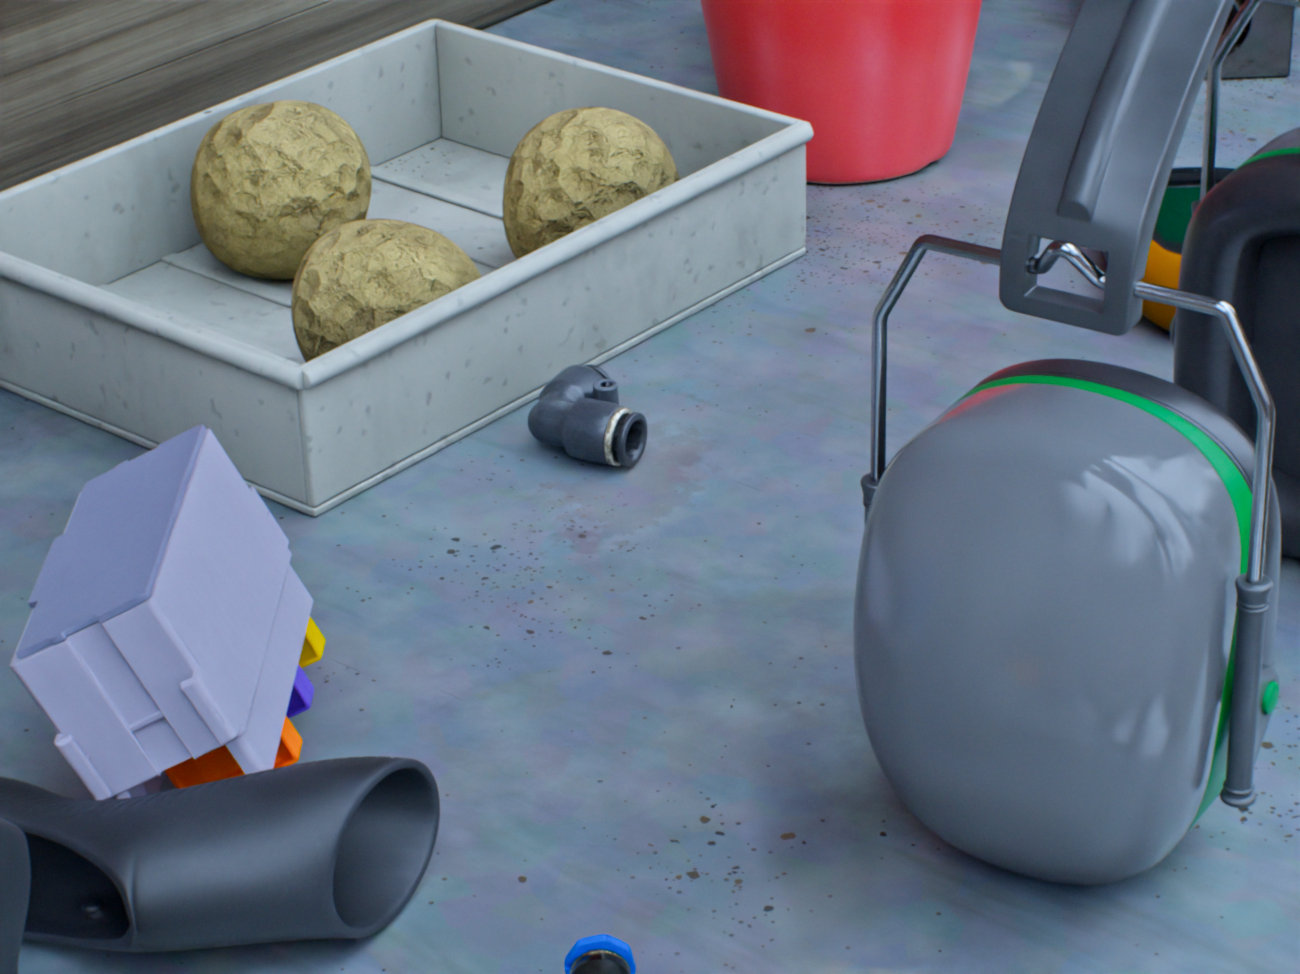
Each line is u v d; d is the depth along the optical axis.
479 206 1.037
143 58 1.066
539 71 1.050
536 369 0.917
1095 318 0.646
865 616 0.680
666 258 0.950
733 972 0.677
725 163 0.959
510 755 0.754
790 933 0.689
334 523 0.858
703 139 1.014
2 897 0.558
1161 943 0.683
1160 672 0.648
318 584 0.829
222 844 0.662
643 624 0.807
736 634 0.802
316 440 0.851
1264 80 1.134
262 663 0.721
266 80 1.115
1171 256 0.947
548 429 0.883
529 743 0.759
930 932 0.689
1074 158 0.644
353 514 0.862
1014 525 0.655
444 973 0.679
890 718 0.681
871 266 0.999
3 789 0.688
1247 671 0.663
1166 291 0.637
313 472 0.854
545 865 0.714
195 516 0.722
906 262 0.668
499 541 0.847
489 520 0.857
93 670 0.688
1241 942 0.683
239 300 0.979
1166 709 0.652
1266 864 0.708
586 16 1.209
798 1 1.014
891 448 0.889
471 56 1.068
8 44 1.019
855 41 1.020
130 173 0.985
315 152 0.962
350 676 0.788
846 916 0.694
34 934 0.686
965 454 0.663
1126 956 0.679
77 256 0.978
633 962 0.668
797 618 0.808
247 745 0.696
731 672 0.785
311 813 0.669
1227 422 0.673
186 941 0.663
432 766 0.751
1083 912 0.694
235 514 0.746
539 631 0.805
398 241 0.888
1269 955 0.679
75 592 0.699
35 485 0.881
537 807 0.735
